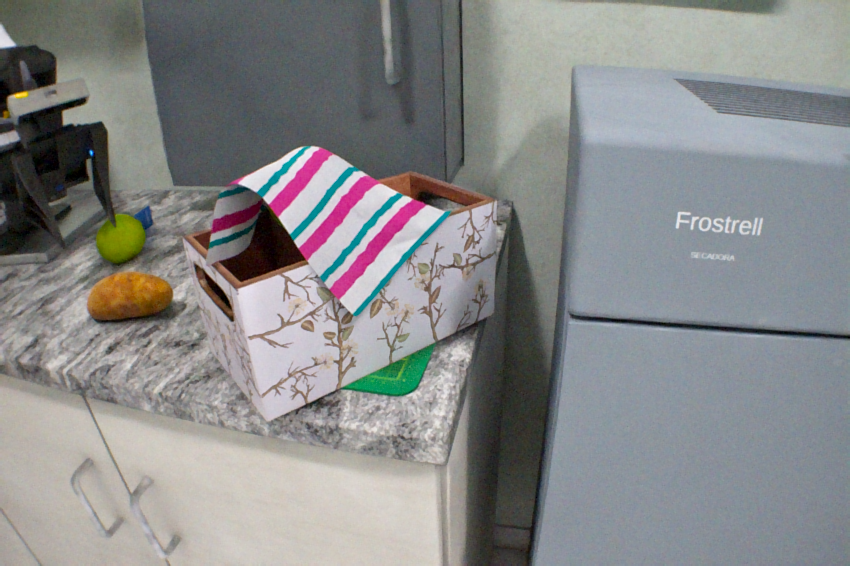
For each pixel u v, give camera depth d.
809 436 0.412
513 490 1.199
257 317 0.395
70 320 0.588
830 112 0.454
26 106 0.512
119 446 0.556
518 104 0.815
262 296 0.392
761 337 0.383
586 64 0.764
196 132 0.794
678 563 0.518
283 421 0.447
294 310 0.414
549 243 0.909
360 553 0.537
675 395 0.423
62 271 0.710
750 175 0.332
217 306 0.439
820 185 0.322
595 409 0.447
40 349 0.534
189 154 0.815
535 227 0.902
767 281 0.362
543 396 1.057
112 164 1.034
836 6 0.633
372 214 0.439
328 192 0.420
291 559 0.577
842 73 0.671
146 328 0.570
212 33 0.715
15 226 0.785
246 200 0.420
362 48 0.684
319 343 0.440
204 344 0.541
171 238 0.795
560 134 0.822
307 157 0.422
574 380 0.438
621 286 0.391
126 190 1.036
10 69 0.542
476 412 0.642
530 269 0.939
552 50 0.766
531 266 0.936
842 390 0.385
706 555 0.505
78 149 0.595
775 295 0.365
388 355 0.494
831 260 0.343
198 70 0.746
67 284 0.672
